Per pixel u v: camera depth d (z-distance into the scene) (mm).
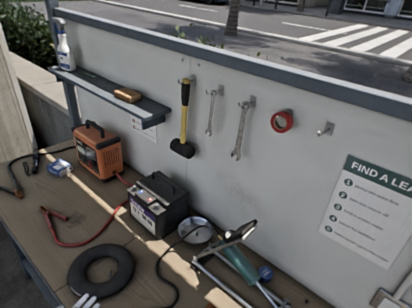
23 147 2457
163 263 1126
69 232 1227
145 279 1064
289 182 944
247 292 1044
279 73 795
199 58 969
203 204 1314
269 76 819
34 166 1553
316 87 741
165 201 1169
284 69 783
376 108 666
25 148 2473
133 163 1616
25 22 3452
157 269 1092
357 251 868
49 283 1029
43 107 2351
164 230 1217
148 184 1253
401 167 702
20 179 1500
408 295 814
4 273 2019
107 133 1486
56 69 1543
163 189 1231
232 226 1232
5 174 1527
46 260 1107
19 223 1252
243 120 918
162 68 1153
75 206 1359
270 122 845
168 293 1024
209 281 1072
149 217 1188
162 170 1440
